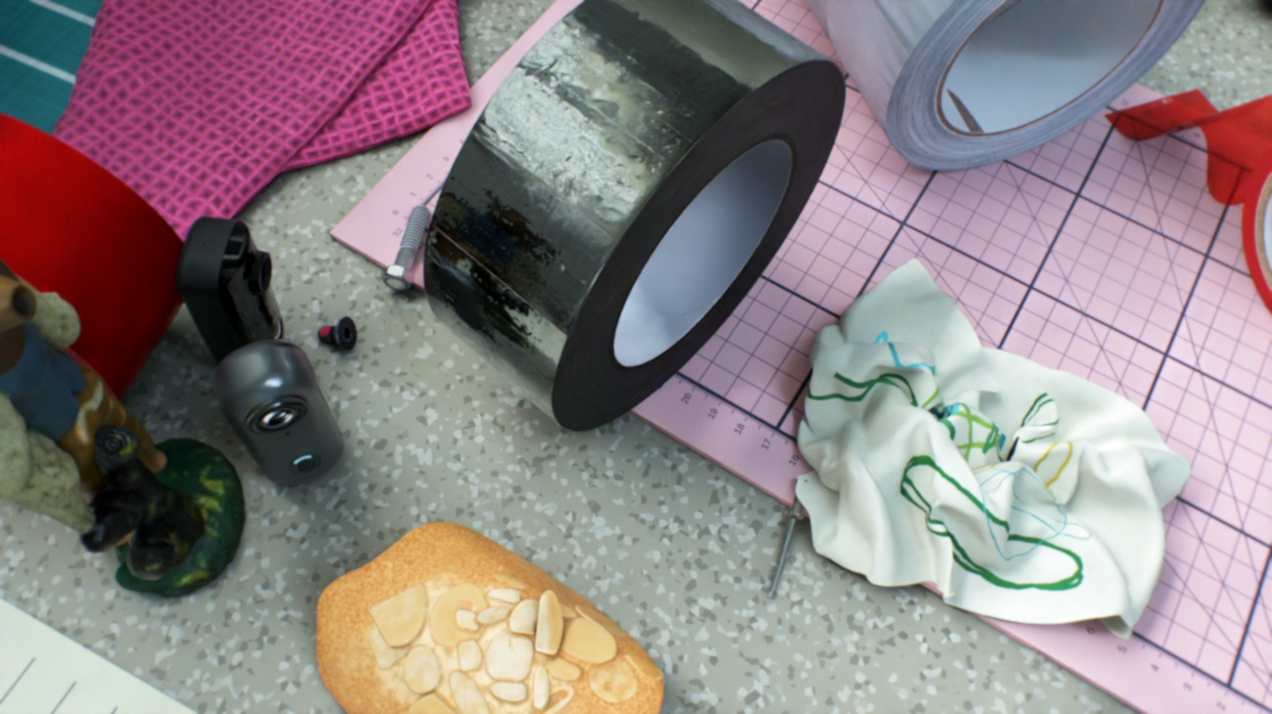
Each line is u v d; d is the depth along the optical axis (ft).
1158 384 1.126
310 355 1.115
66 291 0.864
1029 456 1.018
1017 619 0.977
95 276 0.886
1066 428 1.086
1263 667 0.975
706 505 1.047
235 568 0.995
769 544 1.029
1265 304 1.179
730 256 1.056
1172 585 1.012
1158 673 0.968
